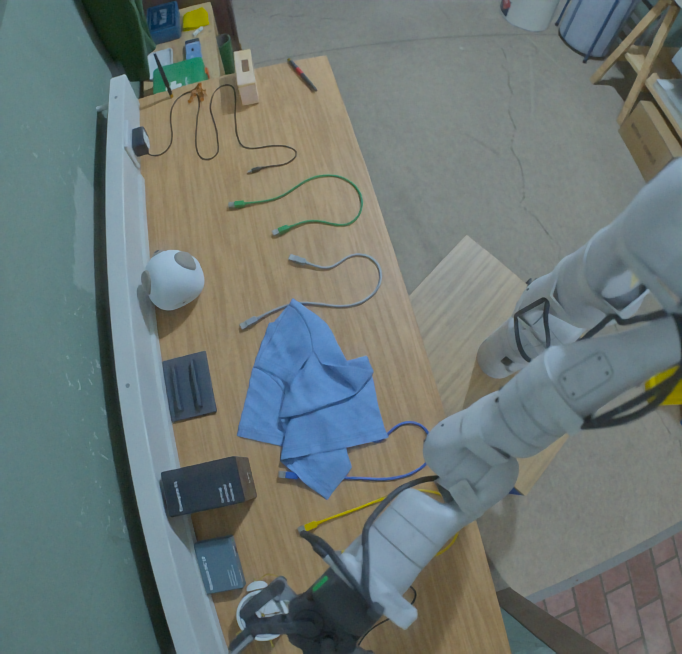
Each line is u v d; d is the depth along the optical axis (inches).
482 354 35.87
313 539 15.91
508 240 70.24
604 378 12.60
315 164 38.29
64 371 25.12
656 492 59.33
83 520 22.45
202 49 54.41
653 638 52.70
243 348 33.35
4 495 16.41
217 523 29.62
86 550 21.63
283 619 16.56
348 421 31.65
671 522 57.95
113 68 43.50
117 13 36.84
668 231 9.58
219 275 34.95
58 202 28.00
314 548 16.94
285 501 30.33
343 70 79.81
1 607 13.92
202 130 39.13
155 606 27.14
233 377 32.69
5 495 16.48
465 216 71.14
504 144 76.05
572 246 70.59
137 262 32.83
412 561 16.04
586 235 71.38
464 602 28.63
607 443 61.40
